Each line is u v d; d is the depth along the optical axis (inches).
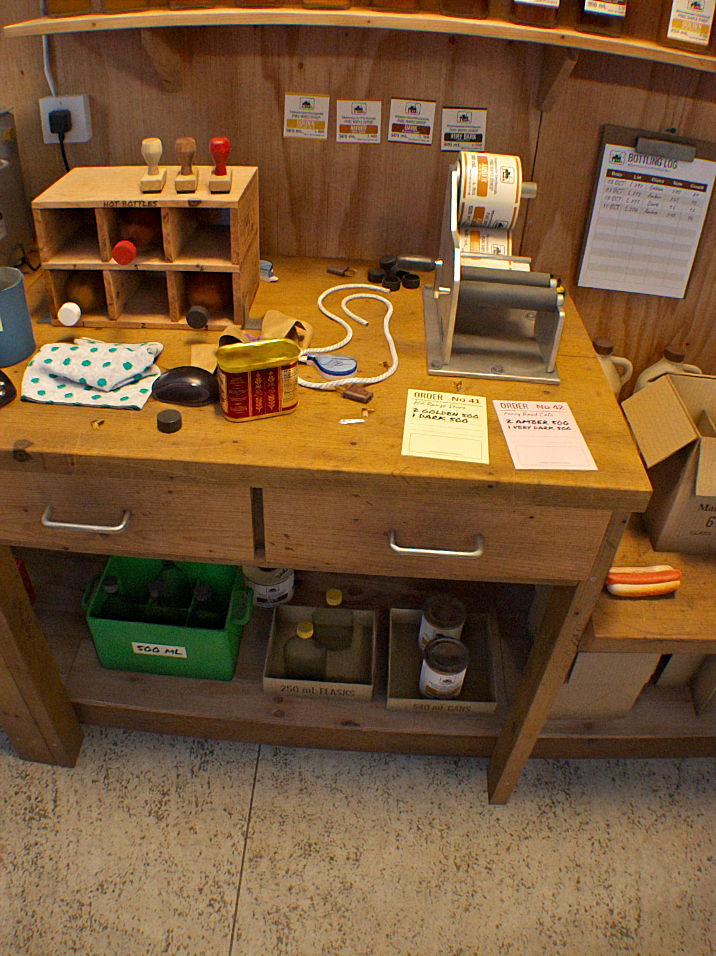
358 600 66.67
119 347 41.14
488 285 38.76
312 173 49.33
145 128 47.55
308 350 41.35
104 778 57.56
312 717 56.92
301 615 63.54
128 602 64.79
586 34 37.49
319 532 37.25
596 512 35.36
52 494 36.72
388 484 34.37
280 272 50.82
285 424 36.57
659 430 42.97
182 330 43.83
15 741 55.89
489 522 36.17
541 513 35.60
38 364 38.34
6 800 54.97
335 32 42.93
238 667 60.37
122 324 43.72
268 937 48.13
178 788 57.42
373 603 66.45
